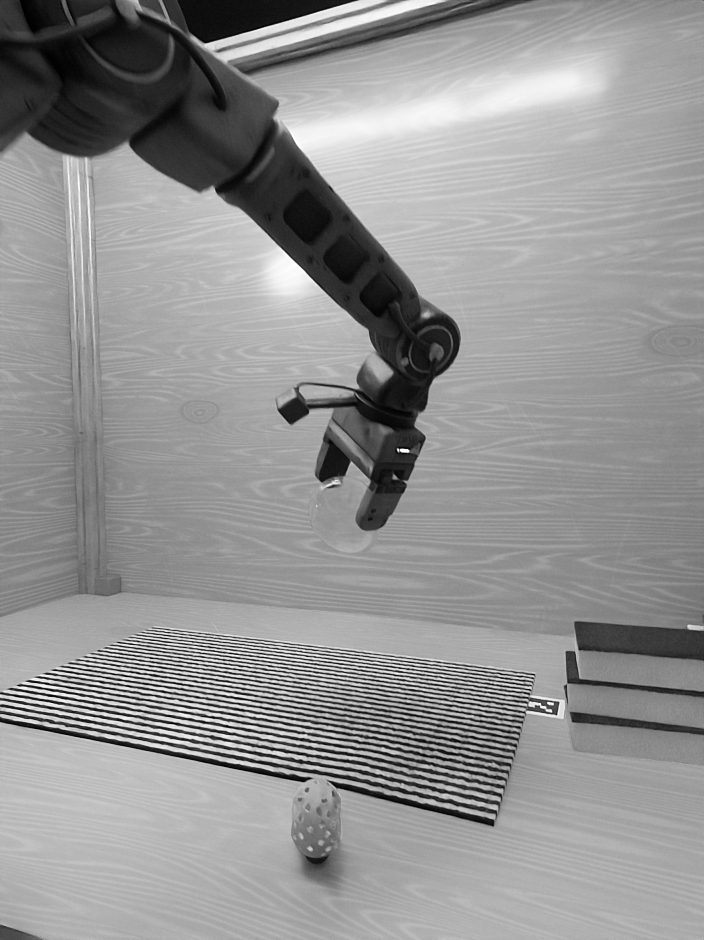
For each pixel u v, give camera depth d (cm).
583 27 98.6
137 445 133.8
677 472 96.4
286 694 80.4
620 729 65.2
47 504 128.7
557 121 100.5
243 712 75.4
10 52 32.8
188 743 68.1
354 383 115.1
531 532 104.7
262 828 54.0
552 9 100.1
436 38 106.9
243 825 54.5
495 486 106.5
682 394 95.7
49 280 129.1
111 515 137.3
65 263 132.9
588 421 100.7
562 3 99.6
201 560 129.2
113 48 35.5
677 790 59.4
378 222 112.0
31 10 33.2
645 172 96.3
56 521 130.8
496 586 107.3
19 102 33.1
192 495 129.3
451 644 99.9
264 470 122.8
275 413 121.4
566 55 99.6
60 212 131.8
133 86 36.6
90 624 113.7
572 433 101.6
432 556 111.1
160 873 48.9
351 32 109.4
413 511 112.0
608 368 99.3
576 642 70.7
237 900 45.9
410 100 108.9
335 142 114.3
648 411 97.5
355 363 114.8
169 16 38.1
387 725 71.6
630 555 99.4
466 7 103.7
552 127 100.8
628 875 48.2
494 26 103.4
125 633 108.0
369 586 115.8
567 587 103.0
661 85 95.1
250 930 43.2
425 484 111.0
